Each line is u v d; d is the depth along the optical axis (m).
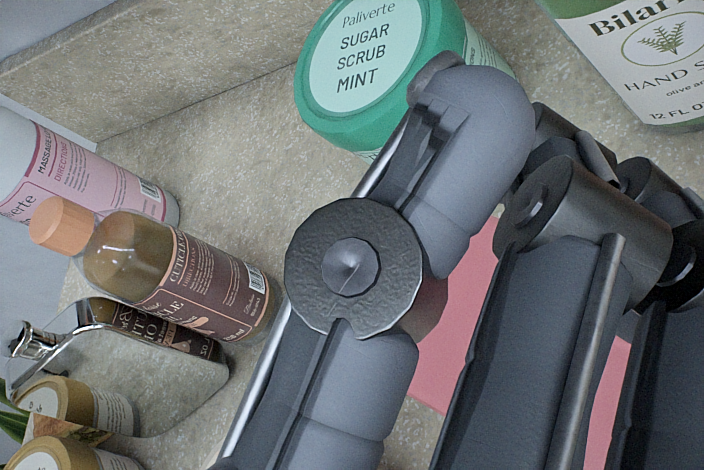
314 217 0.086
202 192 0.627
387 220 0.084
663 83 0.369
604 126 0.435
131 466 0.543
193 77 0.643
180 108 0.683
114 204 0.589
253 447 0.085
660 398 0.090
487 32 0.509
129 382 0.500
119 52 0.623
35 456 0.526
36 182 0.551
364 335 0.082
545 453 0.077
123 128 0.720
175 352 0.496
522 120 0.086
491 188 0.086
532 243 0.089
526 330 0.084
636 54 0.353
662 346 0.094
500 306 0.087
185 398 0.529
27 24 0.635
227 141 0.632
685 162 0.401
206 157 0.641
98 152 0.741
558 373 0.081
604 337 0.085
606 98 0.441
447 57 0.089
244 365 0.532
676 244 0.102
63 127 0.764
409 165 0.087
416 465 0.429
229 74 0.635
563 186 0.089
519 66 0.484
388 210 0.084
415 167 0.086
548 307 0.084
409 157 0.087
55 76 0.659
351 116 0.426
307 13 0.565
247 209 0.588
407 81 0.409
